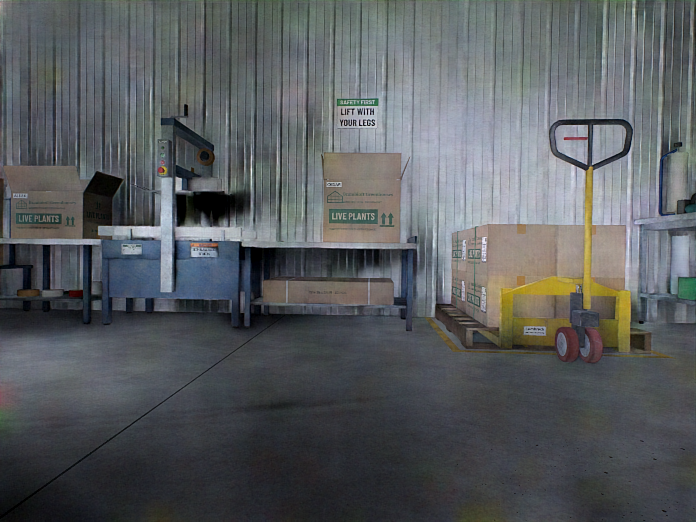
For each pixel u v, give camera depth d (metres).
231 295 3.119
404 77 3.788
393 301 3.103
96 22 3.943
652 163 3.675
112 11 3.933
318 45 3.828
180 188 3.422
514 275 2.541
